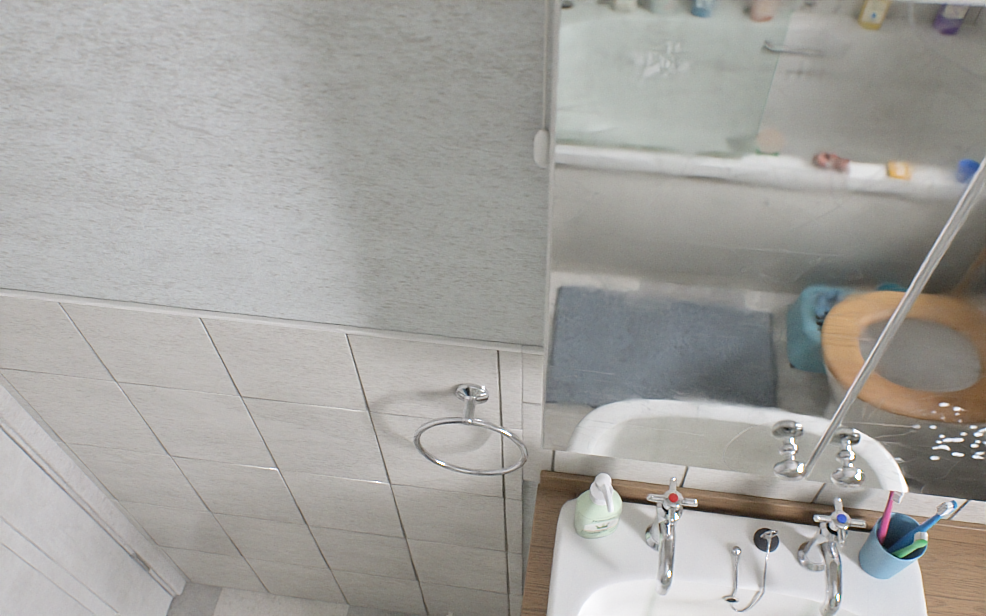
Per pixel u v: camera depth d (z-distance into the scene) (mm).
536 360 1118
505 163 855
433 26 737
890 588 1268
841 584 1179
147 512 1797
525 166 854
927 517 1313
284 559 1917
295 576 2006
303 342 1165
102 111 877
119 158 931
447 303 1060
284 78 807
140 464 1593
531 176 864
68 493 1654
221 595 2152
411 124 831
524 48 742
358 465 1459
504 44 742
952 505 1145
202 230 1012
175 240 1036
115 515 1801
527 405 1216
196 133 883
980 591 1293
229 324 1155
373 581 1952
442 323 1097
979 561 1320
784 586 1272
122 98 858
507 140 830
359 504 1597
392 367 1184
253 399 1320
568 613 1254
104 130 899
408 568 1846
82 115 886
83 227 1041
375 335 1123
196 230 1014
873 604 1254
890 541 1286
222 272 1075
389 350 1150
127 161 933
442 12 725
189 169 929
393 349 1146
